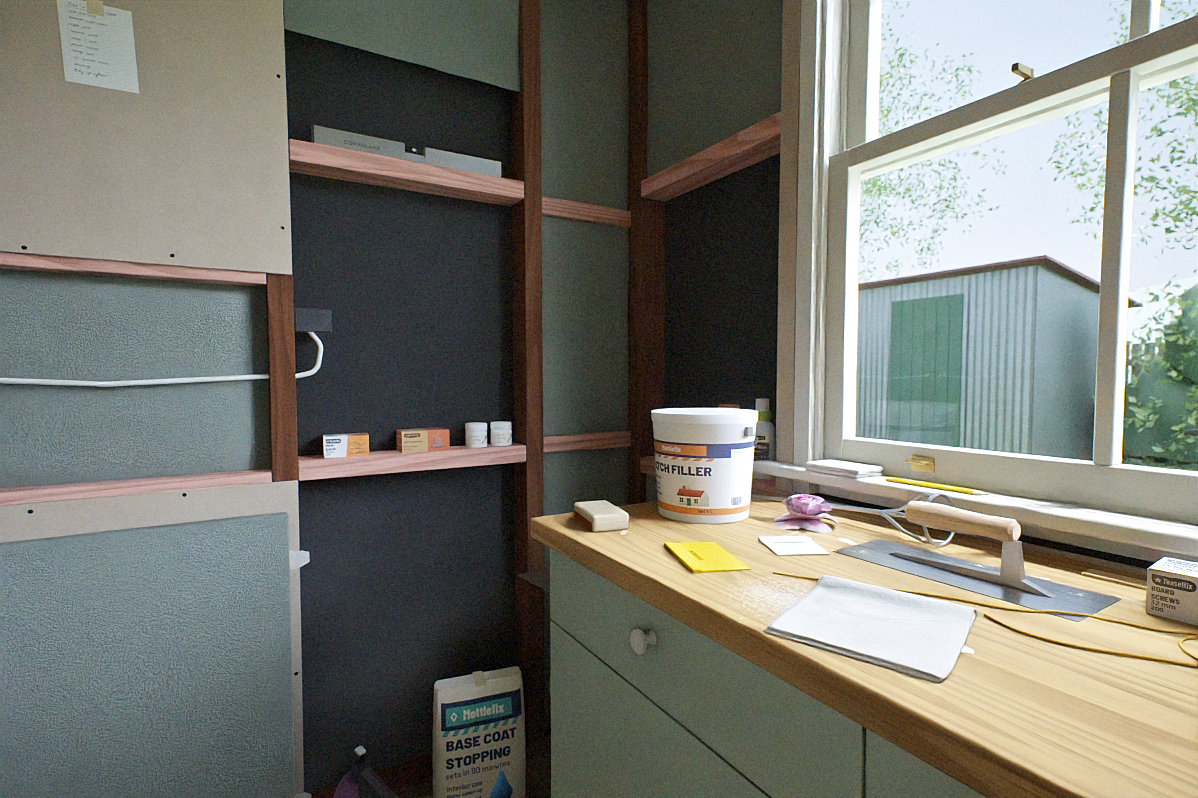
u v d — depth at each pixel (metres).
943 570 0.753
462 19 1.463
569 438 1.651
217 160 1.204
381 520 1.489
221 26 1.199
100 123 1.111
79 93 1.095
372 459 1.387
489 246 1.604
